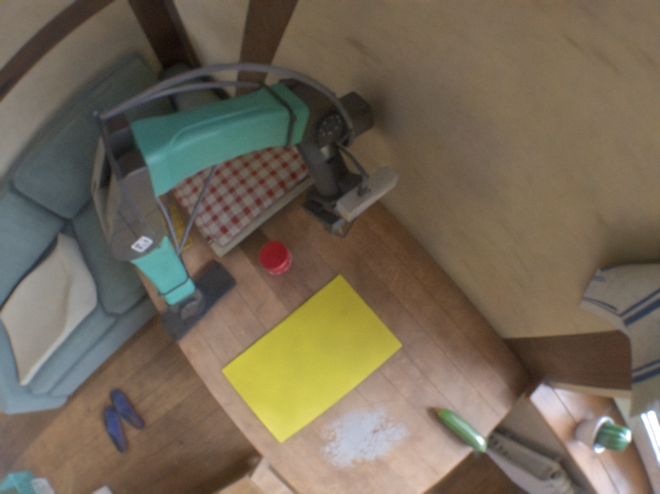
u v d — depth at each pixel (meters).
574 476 0.598
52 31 0.572
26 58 0.555
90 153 0.919
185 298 0.466
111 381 1.270
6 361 0.791
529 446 0.849
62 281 0.950
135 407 1.236
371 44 0.334
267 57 0.595
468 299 0.601
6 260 0.823
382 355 0.569
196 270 0.623
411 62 0.307
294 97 0.300
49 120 0.852
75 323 0.907
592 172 0.201
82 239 1.053
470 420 0.523
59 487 0.985
